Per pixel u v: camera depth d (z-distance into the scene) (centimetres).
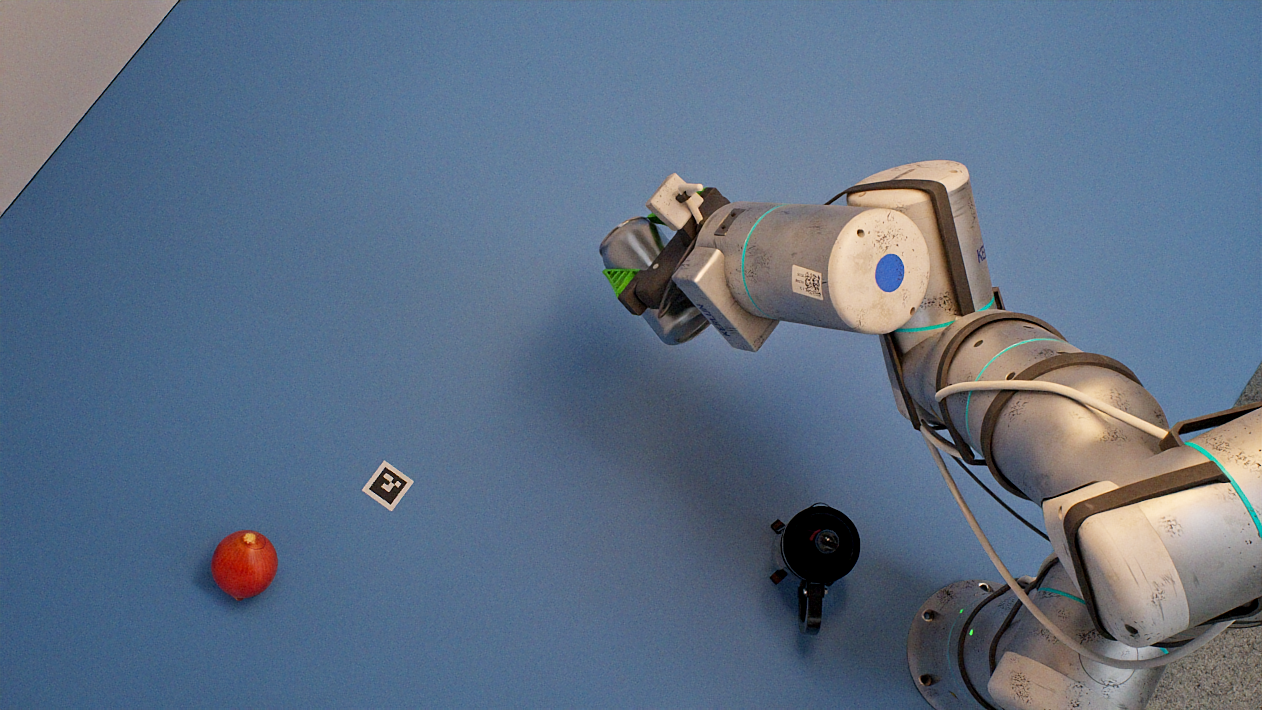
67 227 166.1
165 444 161.3
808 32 171.5
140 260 165.4
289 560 158.9
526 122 169.1
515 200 167.2
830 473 161.3
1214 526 80.2
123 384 162.6
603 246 138.8
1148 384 163.5
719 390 163.0
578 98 169.7
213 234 166.1
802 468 161.4
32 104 158.3
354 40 170.9
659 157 168.3
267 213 166.6
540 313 164.6
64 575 158.4
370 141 168.4
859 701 156.5
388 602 158.1
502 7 171.8
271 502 160.2
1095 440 89.1
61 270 165.1
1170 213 167.5
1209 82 170.7
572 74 170.3
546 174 167.8
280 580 158.5
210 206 166.8
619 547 159.5
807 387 163.2
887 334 117.5
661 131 169.0
